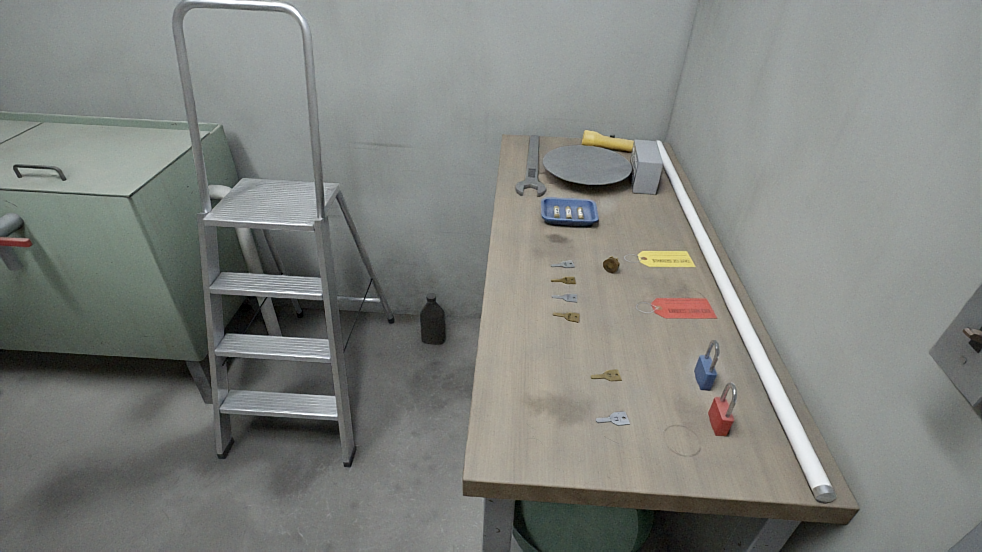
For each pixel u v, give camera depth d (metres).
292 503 1.612
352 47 1.650
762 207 1.053
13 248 1.496
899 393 0.664
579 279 1.115
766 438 0.808
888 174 0.706
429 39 1.622
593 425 0.817
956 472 0.577
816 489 0.723
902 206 0.677
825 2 0.878
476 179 1.902
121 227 1.429
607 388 0.877
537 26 1.583
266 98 1.766
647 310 1.040
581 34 1.589
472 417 0.822
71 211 1.407
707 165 1.366
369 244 2.103
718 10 1.356
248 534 1.534
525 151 1.629
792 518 0.746
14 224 1.410
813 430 0.823
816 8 0.904
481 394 0.859
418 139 1.822
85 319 1.652
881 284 0.707
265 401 1.677
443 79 1.693
